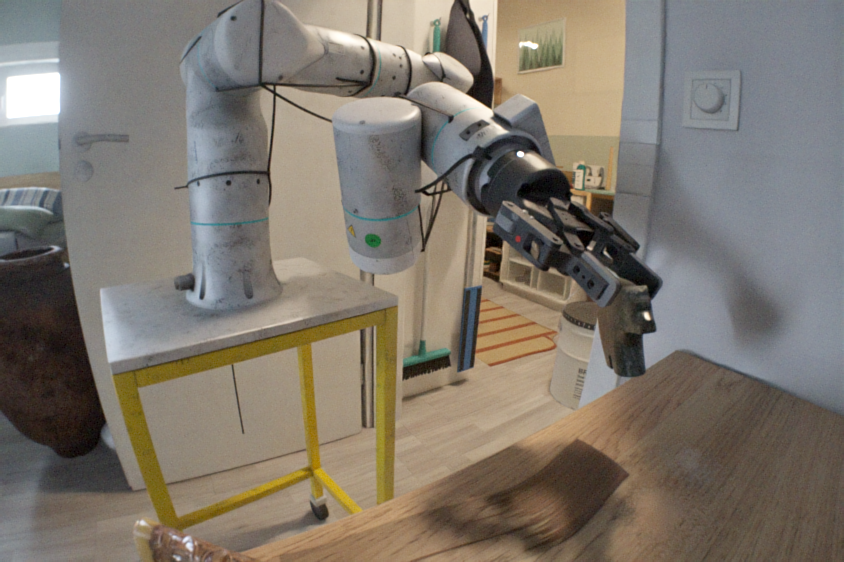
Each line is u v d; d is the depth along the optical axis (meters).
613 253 0.344
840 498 0.214
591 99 2.814
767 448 0.294
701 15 0.425
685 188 0.501
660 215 0.540
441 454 1.390
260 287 0.592
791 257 0.388
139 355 0.402
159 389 1.042
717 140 0.449
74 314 1.004
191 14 0.846
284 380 1.262
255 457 1.266
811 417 0.329
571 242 0.283
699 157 0.475
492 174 0.362
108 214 0.870
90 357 0.934
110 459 1.164
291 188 1.126
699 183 0.482
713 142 0.455
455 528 0.243
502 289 3.382
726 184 0.449
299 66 0.497
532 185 0.337
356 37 0.578
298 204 1.150
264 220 0.593
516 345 2.306
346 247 1.270
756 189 0.416
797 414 0.339
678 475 0.279
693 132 0.476
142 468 0.421
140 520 0.127
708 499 0.248
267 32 0.447
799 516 0.210
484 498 0.271
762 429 0.323
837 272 0.340
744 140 0.418
